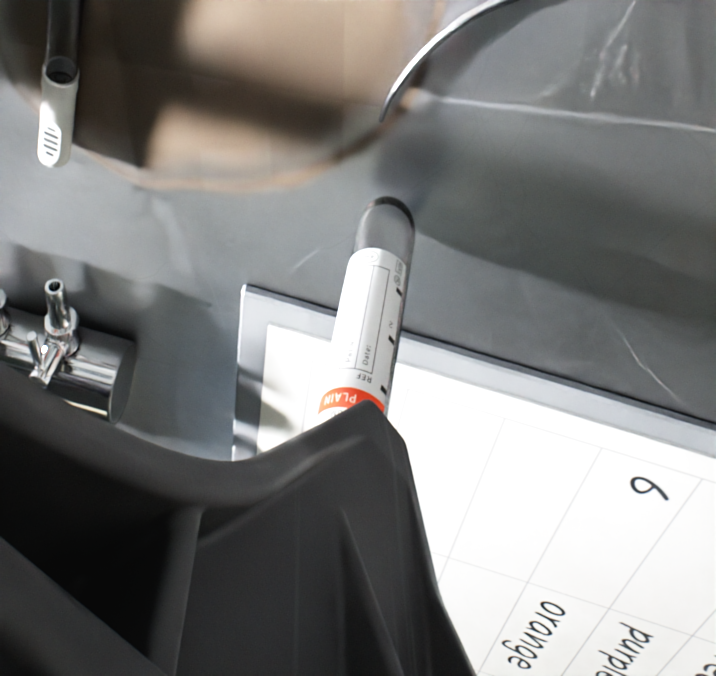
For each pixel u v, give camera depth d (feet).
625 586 0.834
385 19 0.519
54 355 0.710
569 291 0.629
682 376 0.659
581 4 0.489
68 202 0.683
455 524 0.832
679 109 0.518
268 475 0.287
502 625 0.936
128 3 0.553
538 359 0.682
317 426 0.390
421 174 0.590
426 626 0.396
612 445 0.707
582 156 0.553
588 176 0.562
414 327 0.689
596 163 0.554
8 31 0.588
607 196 0.569
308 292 0.690
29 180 0.677
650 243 0.586
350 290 0.543
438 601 0.402
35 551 0.213
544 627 0.919
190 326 0.750
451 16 0.511
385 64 0.539
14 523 0.197
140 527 0.225
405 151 0.581
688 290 0.604
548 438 0.719
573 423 0.700
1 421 0.168
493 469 0.763
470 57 0.525
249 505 0.266
